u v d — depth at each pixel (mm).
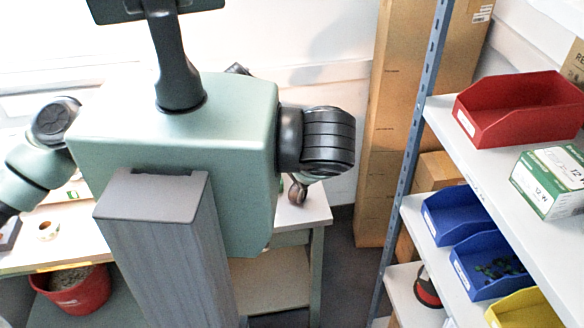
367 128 1664
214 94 644
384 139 1594
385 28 1319
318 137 647
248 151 560
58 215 1238
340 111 666
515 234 659
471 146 818
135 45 1447
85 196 1270
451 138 837
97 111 614
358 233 1983
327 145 642
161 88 584
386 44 1327
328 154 639
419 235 1072
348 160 652
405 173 1078
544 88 886
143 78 682
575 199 650
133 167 599
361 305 1836
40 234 1158
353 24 1474
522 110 757
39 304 1664
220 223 670
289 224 1205
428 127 1570
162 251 549
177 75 570
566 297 577
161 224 509
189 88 592
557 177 655
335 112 654
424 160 1574
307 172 681
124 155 584
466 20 1298
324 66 1537
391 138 1591
